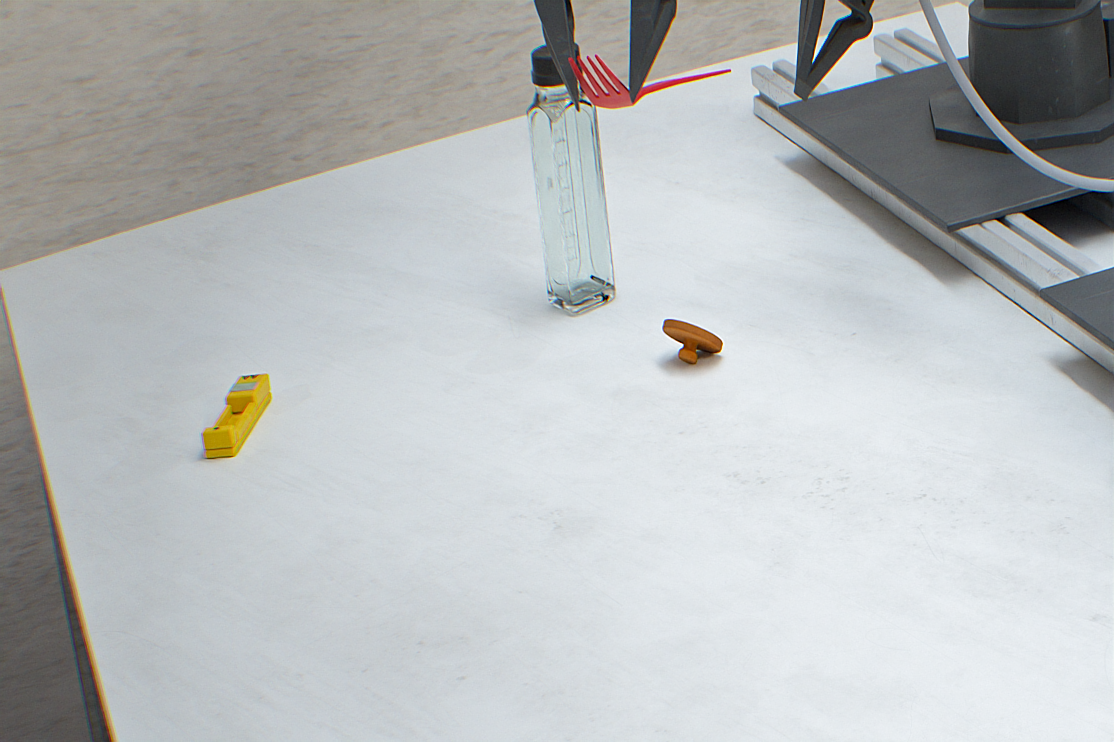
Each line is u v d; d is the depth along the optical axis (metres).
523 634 1.622
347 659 1.616
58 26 2.702
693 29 3.077
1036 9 2.208
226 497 1.854
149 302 2.242
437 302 2.154
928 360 1.935
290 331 2.135
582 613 1.638
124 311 2.230
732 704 1.520
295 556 1.754
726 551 1.693
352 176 2.487
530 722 1.524
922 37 2.520
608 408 1.918
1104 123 2.181
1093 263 1.948
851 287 2.080
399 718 1.544
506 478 1.829
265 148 2.860
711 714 1.512
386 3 2.882
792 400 1.896
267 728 1.548
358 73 2.889
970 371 1.909
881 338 1.981
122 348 2.150
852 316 2.026
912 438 1.817
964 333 1.973
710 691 1.536
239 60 2.816
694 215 2.271
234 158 2.845
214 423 1.939
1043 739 1.451
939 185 2.115
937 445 1.803
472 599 1.671
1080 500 1.706
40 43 2.697
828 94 2.365
